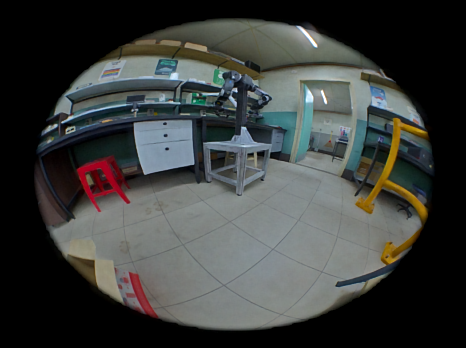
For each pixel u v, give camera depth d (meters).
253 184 1.064
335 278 0.131
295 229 0.512
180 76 0.787
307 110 1.508
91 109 0.288
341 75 0.483
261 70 1.319
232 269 0.294
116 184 0.531
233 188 0.977
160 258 0.293
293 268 0.270
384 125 0.485
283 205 0.743
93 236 0.220
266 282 0.217
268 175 1.303
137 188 0.853
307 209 0.681
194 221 0.571
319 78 0.794
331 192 0.900
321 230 0.471
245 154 0.695
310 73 0.824
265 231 0.516
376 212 0.466
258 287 0.194
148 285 0.121
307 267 0.256
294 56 0.577
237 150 0.694
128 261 0.205
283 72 1.113
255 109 0.905
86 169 0.333
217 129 1.627
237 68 1.030
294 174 1.369
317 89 1.660
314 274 0.204
